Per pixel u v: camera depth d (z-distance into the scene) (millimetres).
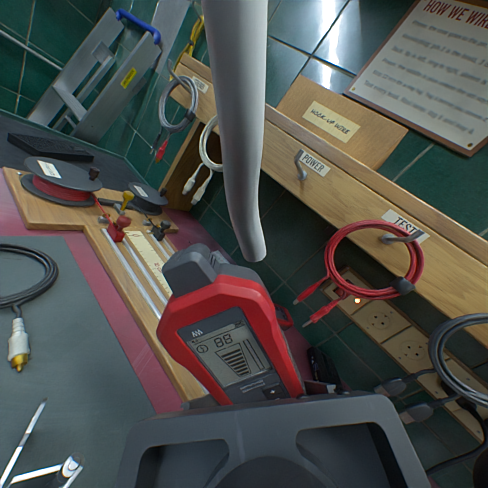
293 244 510
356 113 250
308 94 277
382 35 398
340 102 258
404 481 51
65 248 265
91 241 295
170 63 277
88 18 891
